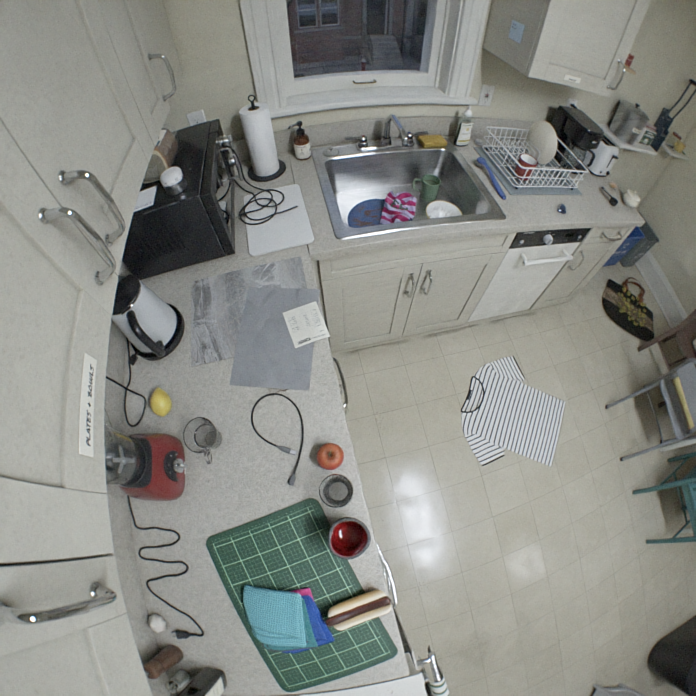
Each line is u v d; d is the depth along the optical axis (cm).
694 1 43.5
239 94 98.1
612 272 214.5
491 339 189.7
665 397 125.0
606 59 67.9
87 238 34.3
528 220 108.9
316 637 56.0
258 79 93.3
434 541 144.1
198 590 61.1
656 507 139.1
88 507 25.5
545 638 114.7
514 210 110.9
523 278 149.4
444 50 99.3
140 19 45.2
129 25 38.9
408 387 178.1
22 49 15.4
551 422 167.1
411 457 162.5
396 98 110.1
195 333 89.3
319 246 102.0
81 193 32.4
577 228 117.6
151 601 58.5
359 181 135.3
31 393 22.4
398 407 173.6
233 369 85.0
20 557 14.3
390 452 163.8
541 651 111.2
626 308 197.7
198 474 73.6
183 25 66.6
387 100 110.0
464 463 160.4
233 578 62.8
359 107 115.1
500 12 72.4
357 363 184.0
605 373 179.1
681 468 147.4
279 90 99.6
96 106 34.3
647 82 96.1
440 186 141.2
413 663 64.1
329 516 70.1
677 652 75.2
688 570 115.0
